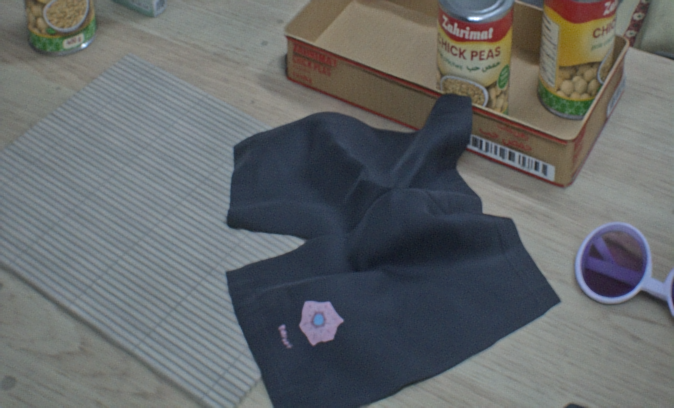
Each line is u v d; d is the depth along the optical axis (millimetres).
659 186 1122
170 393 941
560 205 1103
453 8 1122
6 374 955
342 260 1039
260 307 993
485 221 1043
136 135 1170
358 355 955
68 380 951
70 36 1270
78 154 1149
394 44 1287
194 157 1146
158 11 1331
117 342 975
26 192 1109
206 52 1281
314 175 1108
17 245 1057
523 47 1280
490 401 936
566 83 1175
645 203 1105
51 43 1269
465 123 1120
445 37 1131
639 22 2323
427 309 1004
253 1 1354
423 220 1018
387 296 1013
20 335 986
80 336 985
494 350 974
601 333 987
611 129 1185
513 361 965
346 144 1121
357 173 1081
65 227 1074
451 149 1122
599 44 1157
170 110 1200
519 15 1267
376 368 947
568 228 1080
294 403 931
